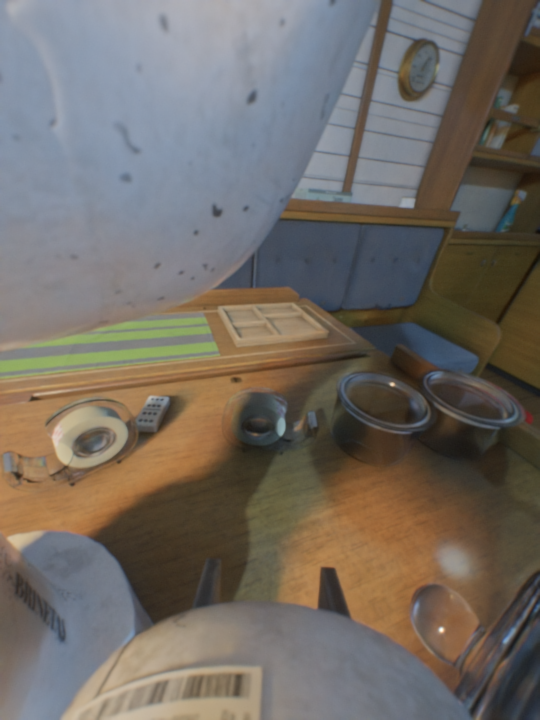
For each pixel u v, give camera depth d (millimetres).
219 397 362
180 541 212
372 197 1356
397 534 228
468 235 1301
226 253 51
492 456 309
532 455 298
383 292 1326
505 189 1572
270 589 190
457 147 1204
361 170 1268
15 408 319
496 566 213
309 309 676
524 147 1266
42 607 91
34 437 285
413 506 250
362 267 1212
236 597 185
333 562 207
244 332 523
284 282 1126
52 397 352
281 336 499
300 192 1106
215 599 70
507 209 1642
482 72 1087
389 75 1102
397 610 185
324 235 1068
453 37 1101
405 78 1100
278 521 230
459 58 1148
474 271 1465
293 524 229
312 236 1056
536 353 1629
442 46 1106
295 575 198
